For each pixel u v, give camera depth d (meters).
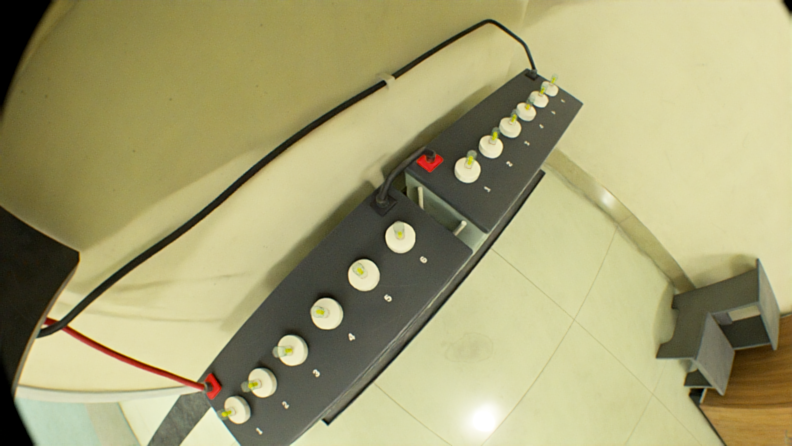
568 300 0.785
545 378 0.691
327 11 0.228
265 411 0.275
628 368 0.678
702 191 0.483
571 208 0.918
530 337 0.743
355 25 0.276
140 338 0.251
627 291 0.789
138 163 0.159
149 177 0.181
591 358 0.705
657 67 0.386
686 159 0.483
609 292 0.791
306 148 0.384
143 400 0.555
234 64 0.193
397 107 0.500
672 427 0.537
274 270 0.528
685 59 0.296
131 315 0.222
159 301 0.272
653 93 0.452
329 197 0.532
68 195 0.083
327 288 0.346
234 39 0.171
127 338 0.221
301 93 0.300
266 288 0.542
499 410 0.659
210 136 0.228
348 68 0.330
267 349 0.310
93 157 0.101
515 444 0.610
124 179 0.150
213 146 0.240
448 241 0.373
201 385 0.253
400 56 0.391
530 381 0.690
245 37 0.179
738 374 0.352
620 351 0.706
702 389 0.575
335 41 0.275
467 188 0.407
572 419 0.628
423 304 0.340
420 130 0.646
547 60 0.652
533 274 0.821
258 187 0.350
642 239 0.829
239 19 0.157
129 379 0.237
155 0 0.069
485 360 0.721
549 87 0.501
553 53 0.616
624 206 0.816
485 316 0.771
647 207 0.729
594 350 0.715
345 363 0.309
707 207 0.490
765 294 0.266
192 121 0.195
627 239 0.871
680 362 0.653
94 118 0.083
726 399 0.346
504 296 0.794
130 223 0.180
